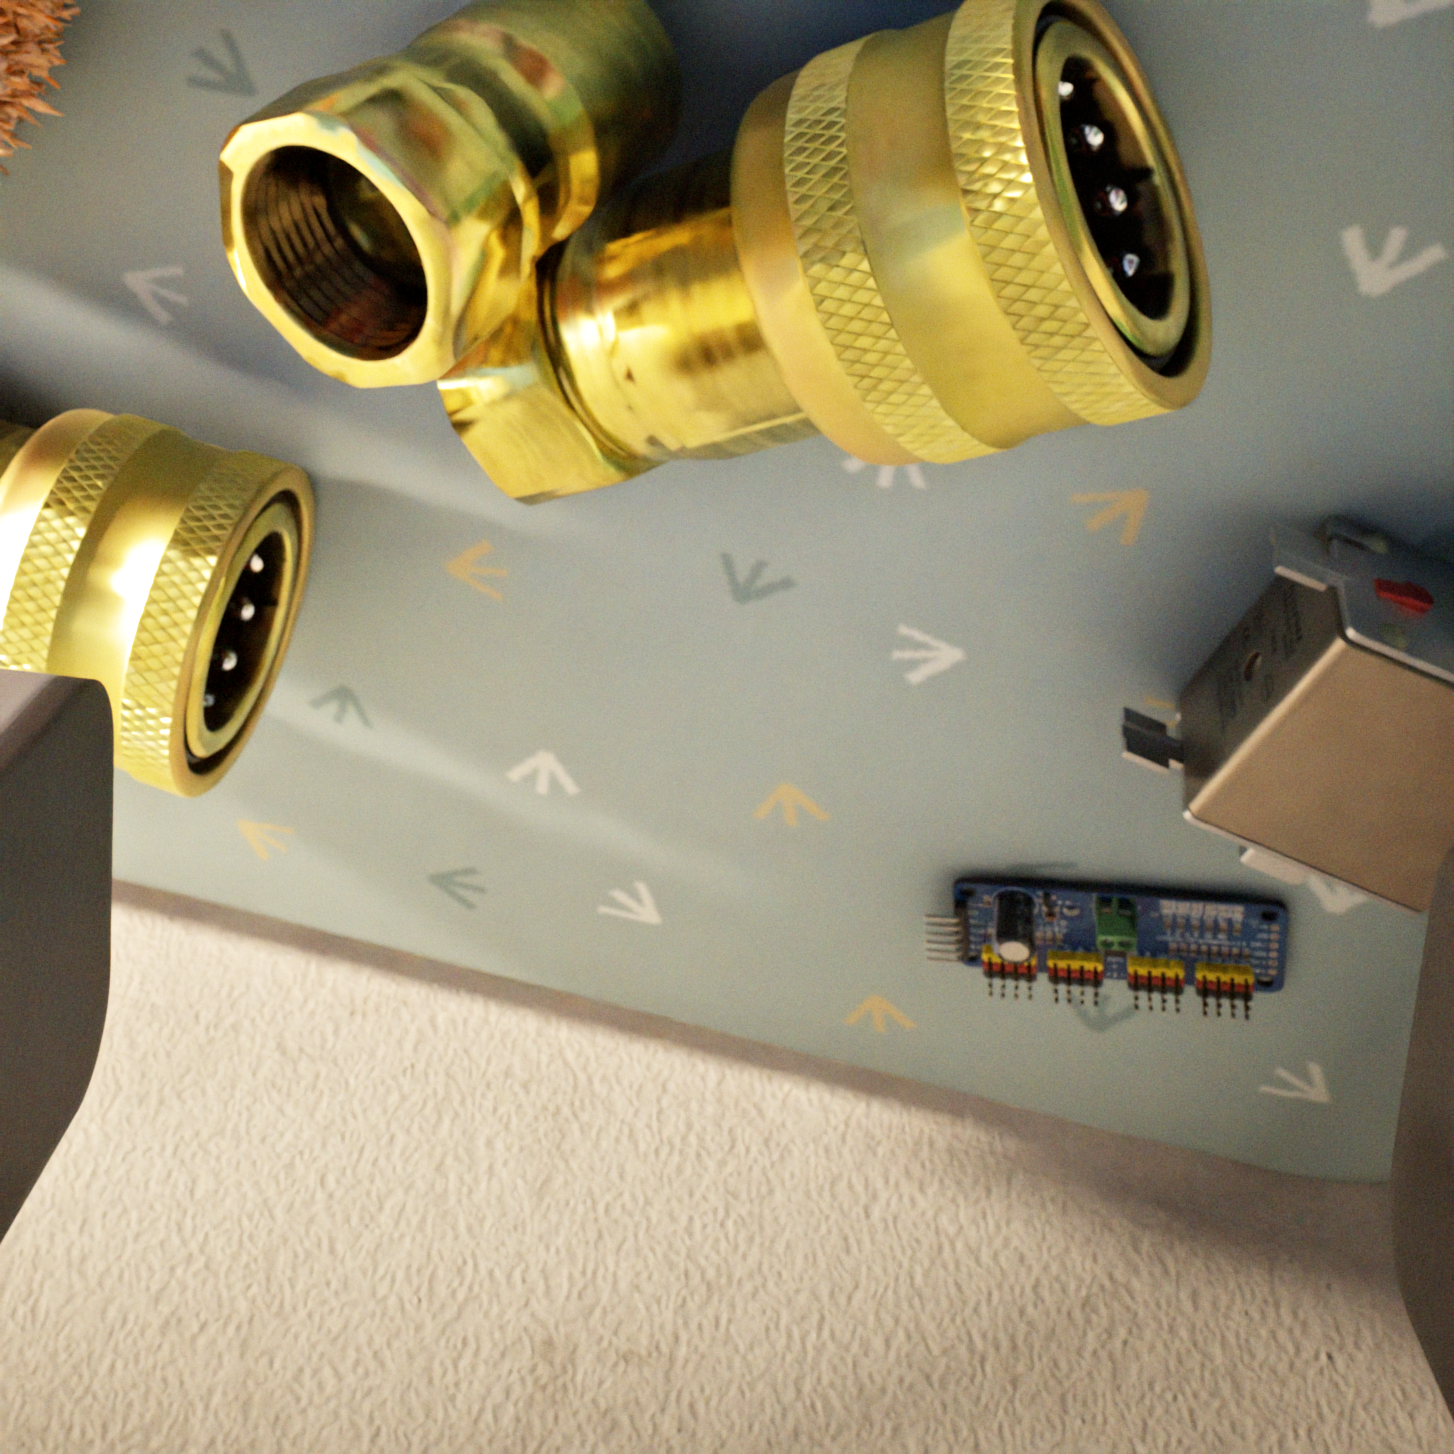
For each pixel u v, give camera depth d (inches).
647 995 17.90
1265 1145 16.94
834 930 16.83
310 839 17.90
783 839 16.39
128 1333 16.77
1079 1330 17.15
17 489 14.06
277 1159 18.09
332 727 17.02
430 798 17.20
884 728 15.45
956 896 16.07
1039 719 15.02
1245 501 13.52
